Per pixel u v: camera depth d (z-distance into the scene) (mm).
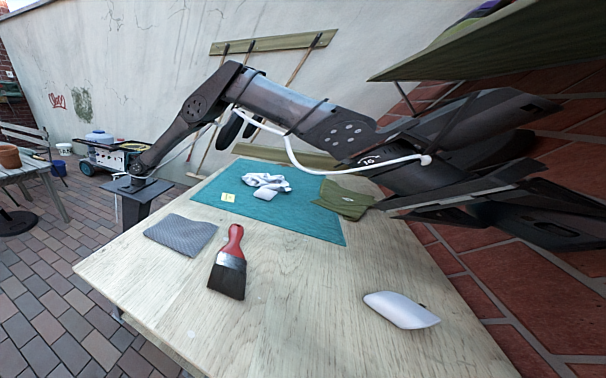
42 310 924
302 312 234
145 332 708
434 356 197
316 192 547
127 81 1861
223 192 524
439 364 191
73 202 1863
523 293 224
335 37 996
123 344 810
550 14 199
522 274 235
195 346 197
